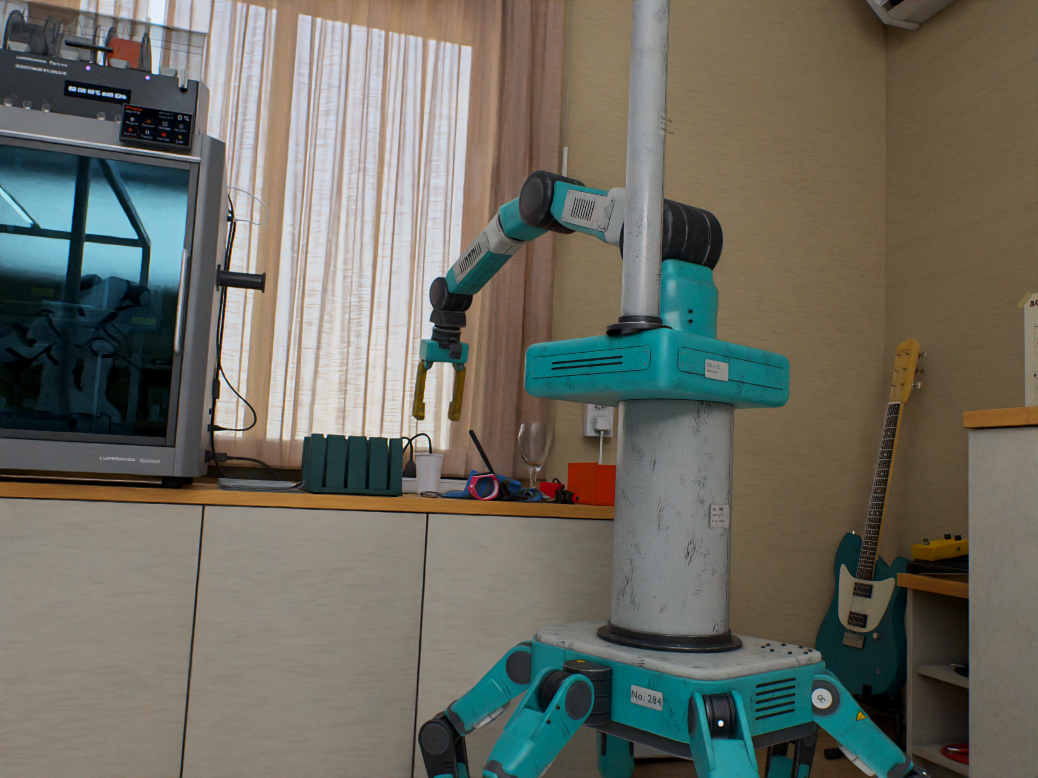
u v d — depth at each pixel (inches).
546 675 46.05
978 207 96.26
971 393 95.21
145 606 62.19
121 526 62.16
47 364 77.31
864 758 47.38
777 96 107.31
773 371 50.57
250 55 85.54
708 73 104.75
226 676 63.35
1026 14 92.10
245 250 83.95
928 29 105.72
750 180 105.23
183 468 61.40
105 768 60.63
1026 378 88.58
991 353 93.06
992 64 95.93
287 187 85.03
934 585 79.67
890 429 98.79
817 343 106.08
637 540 49.72
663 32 48.37
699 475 49.30
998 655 60.98
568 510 71.71
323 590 65.79
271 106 88.45
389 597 67.15
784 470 103.34
